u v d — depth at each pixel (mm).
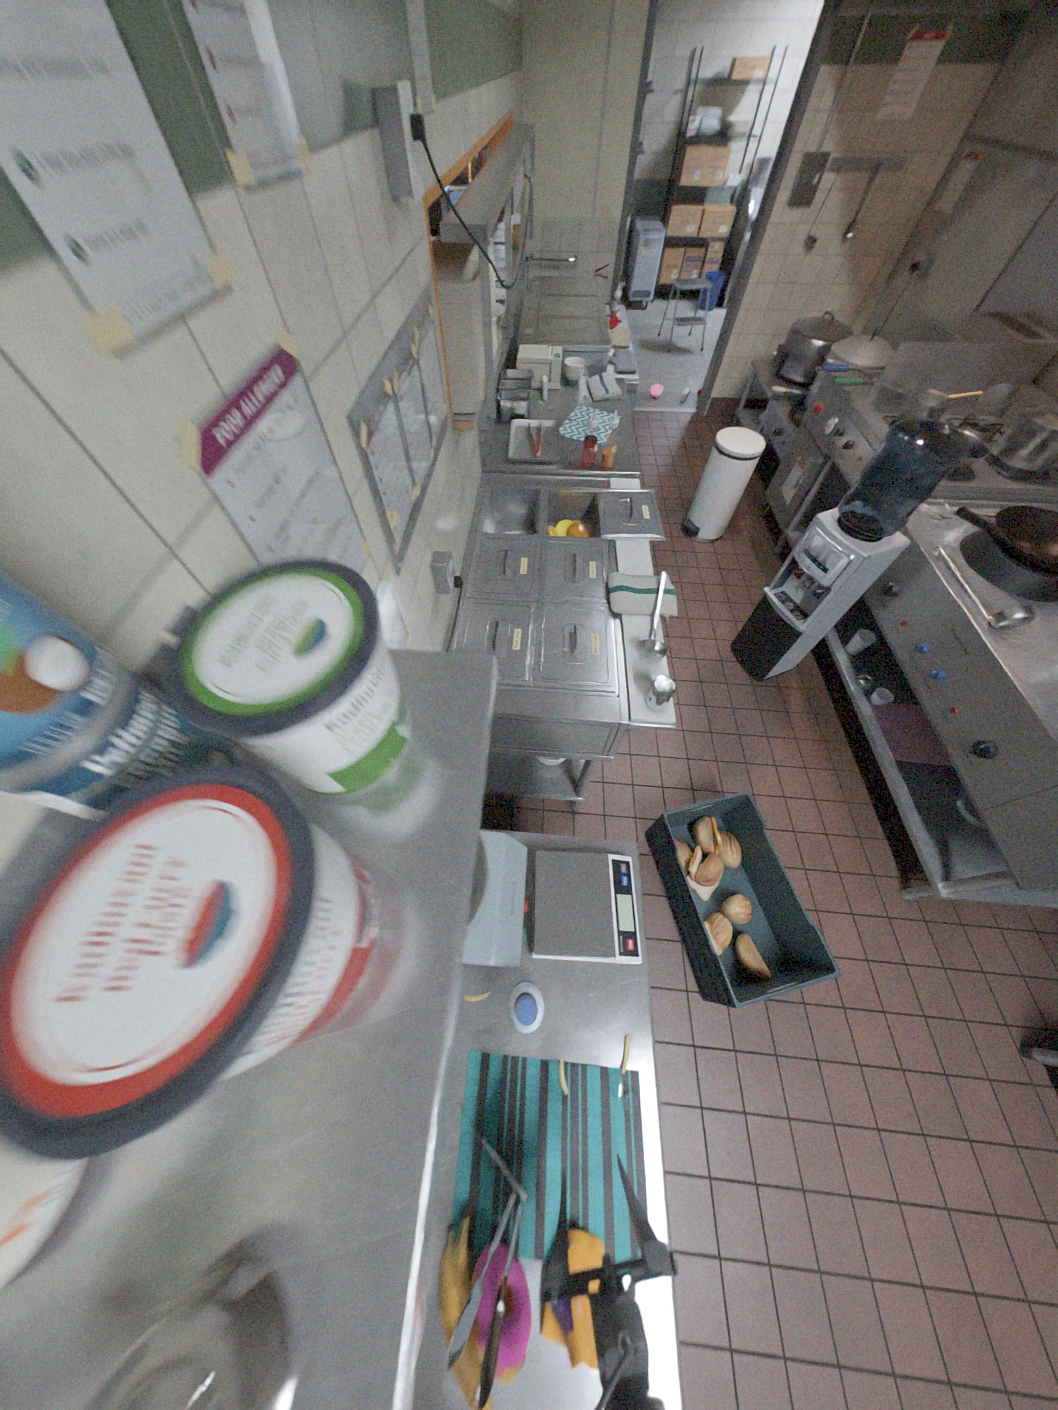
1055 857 1144
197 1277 176
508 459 1788
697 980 1513
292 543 475
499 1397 544
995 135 2201
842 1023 1451
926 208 2593
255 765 301
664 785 1923
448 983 230
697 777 1943
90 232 254
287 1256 178
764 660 2120
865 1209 1219
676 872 1546
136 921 145
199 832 161
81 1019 130
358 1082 208
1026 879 1208
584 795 1696
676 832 1800
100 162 258
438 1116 204
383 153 654
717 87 4422
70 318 248
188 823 163
